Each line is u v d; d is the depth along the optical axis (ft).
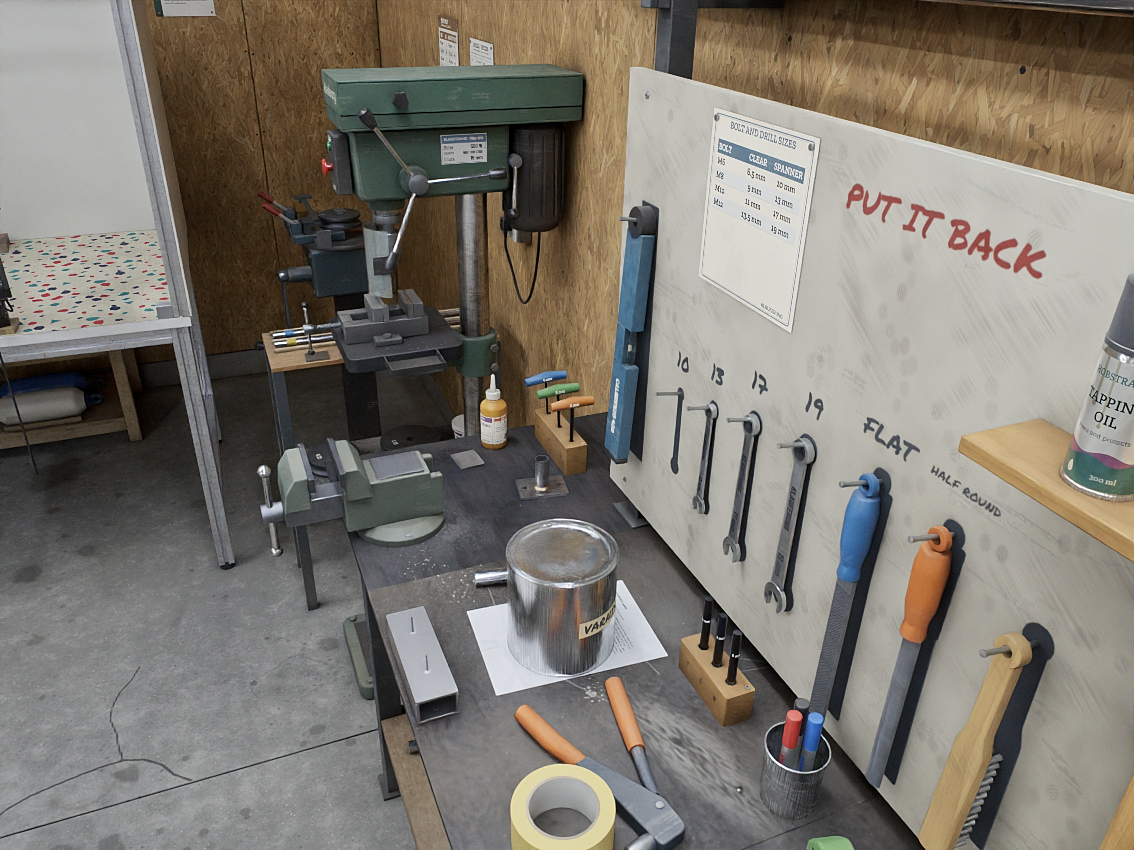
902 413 2.826
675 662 4.083
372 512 4.789
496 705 3.827
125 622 8.453
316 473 8.304
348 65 11.966
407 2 10.268
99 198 9.862
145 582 8.986
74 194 9.753
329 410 12.388
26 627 8.362
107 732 7.277
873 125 3.644
